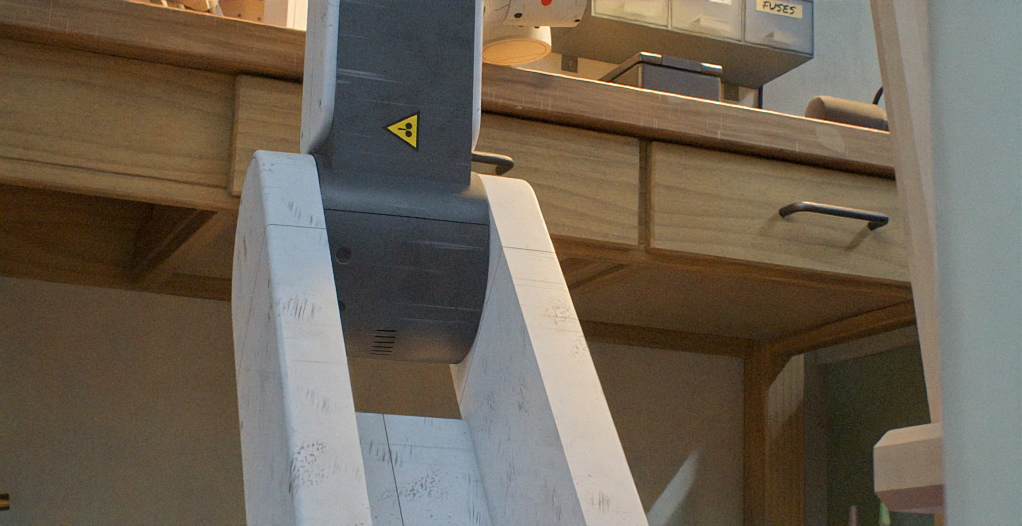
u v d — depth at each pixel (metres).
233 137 1.540
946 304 0.318
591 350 2.204
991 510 0.299
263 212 1.078
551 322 1.045
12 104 1.484
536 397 1.002
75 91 1.508
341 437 0.907
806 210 1.730
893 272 1.800
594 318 2.112
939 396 0.683
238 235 1.194
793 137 1.758
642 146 1.730
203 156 1.544
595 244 1.673
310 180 1.114
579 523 0.907
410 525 1.049
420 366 2.105
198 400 1.986
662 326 2.149
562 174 1.664
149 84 1.536
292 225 1.066
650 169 1.711
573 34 2.190
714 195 1.729
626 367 2.220
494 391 1.090
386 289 1.113
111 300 1.968
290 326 0.978
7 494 1.766
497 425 1.076
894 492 0.672
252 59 1.538
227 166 1.551
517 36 1.655
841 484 2.249
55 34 1.480
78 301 1.952
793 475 2.188
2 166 1.470
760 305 1.997
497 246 1.115
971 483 0.303
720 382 2.271
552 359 1.013
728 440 2.260
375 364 2.082
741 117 1.737
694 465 2.232
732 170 1.743
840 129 1.783
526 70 1.648
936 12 0.330
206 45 1.523
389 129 1.147
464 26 1.184
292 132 1.561
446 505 1.072
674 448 2.225
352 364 2.070
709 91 1.786
